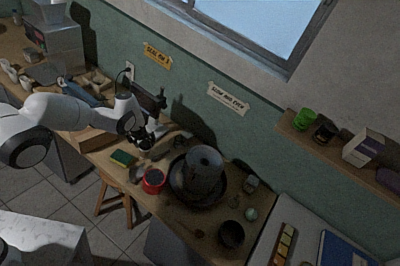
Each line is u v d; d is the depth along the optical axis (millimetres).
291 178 1234
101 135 1185
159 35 1238
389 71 782
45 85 1407
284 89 1013
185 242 1058
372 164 922
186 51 1194
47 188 1852
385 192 830
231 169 1380
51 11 1231
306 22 911
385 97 825
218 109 1271
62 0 1278
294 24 937
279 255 1042
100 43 1541
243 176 1369
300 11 904
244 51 1088
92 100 1297
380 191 826
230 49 1073
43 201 1780
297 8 904
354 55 813
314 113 920
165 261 1459
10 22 1768
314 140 917
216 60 1126
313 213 1262
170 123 1502
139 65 1441
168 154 1329
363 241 1184
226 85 1165
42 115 602
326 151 898
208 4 1090
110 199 1758
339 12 777
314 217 1245
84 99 1347
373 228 1115
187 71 1257
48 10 1215
